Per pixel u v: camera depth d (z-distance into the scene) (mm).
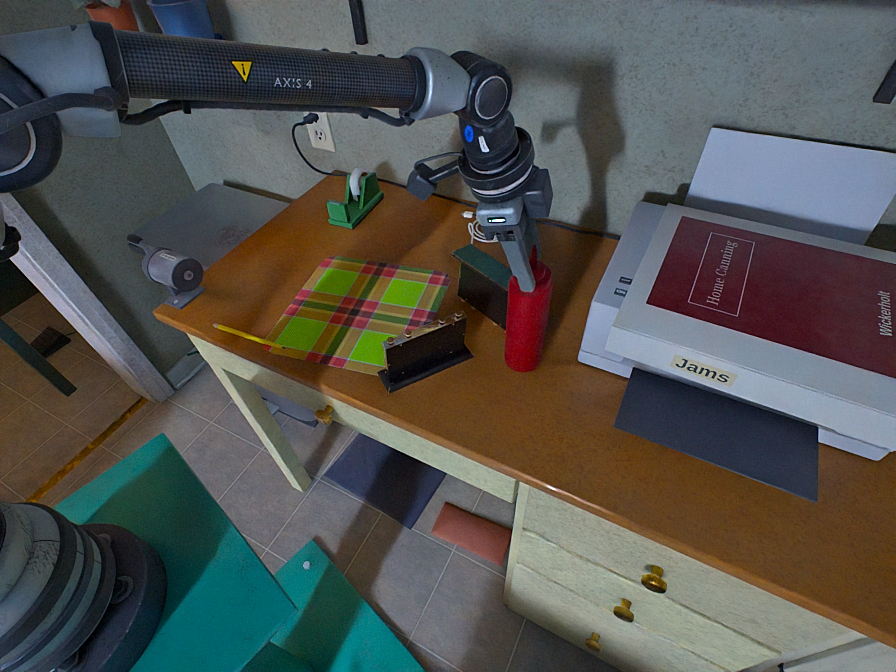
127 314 1432
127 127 1267
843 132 638
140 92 249
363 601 1165
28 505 434
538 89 789
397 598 1177
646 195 825
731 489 555
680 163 763
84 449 1520
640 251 659
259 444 1497
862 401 421
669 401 601
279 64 276
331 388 690
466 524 1274
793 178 643
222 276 881
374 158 1061
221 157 1322
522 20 729
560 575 782
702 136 722
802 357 458
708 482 562
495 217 437
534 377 681
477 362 706
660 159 773
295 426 1535
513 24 739
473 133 391
